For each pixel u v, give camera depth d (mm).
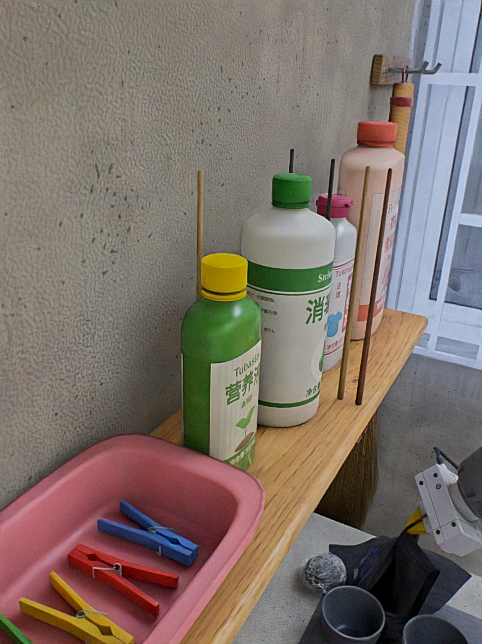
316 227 488
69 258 400
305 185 486
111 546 409
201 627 355
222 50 511
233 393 434
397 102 900
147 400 529
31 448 408
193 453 440
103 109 397
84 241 409
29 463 410
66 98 366
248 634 863
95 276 428
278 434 545
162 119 457
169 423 555
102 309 443
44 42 342
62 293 401
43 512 392
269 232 482
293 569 978
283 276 489
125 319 472
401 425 1385
